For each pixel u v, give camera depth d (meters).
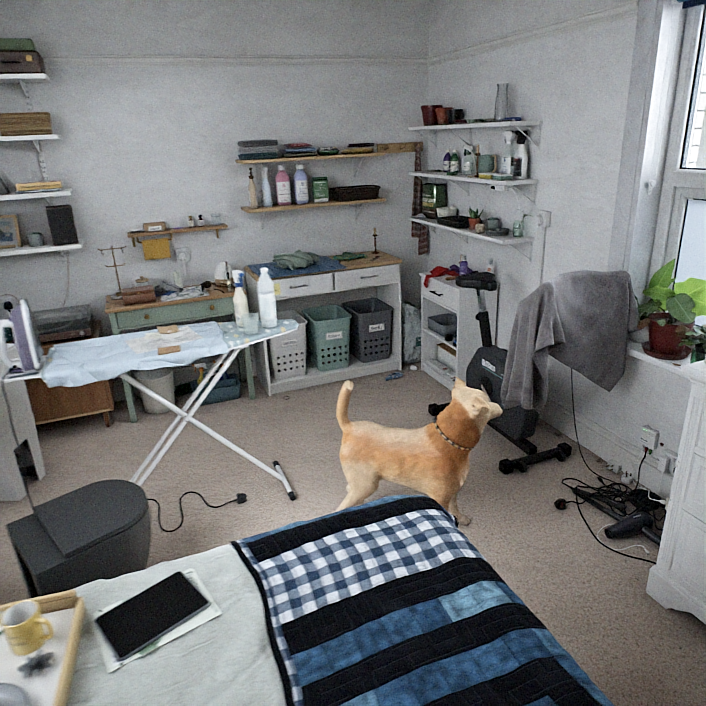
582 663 1.901
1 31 3.102
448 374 4.008
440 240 4.325
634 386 2.793
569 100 2.872
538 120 3.064
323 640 1.353
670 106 2.473
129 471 3.135
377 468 2.361
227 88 3.619
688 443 1.901
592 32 2.664
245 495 2.821
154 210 3.692
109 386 3.543
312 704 1.203
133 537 2.059
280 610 1.444
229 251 3.960
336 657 1.307
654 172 2.559
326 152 3.842
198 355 2.376
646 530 2.434
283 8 3.589
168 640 1.377
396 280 4.026
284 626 1.395
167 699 1.238
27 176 3.369
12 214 3.403
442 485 2.289
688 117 2.443
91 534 1.976
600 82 2.671
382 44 3.890
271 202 3.805
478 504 2.735
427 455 2.284
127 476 3.088
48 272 3.578
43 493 2.967
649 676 1.845
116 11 3.268
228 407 3.834
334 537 1.695
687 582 2.000
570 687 1.200
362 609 1.436
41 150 3.343
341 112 3.936
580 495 2.744
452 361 4.077
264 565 1.601
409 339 4.305
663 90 2.431
